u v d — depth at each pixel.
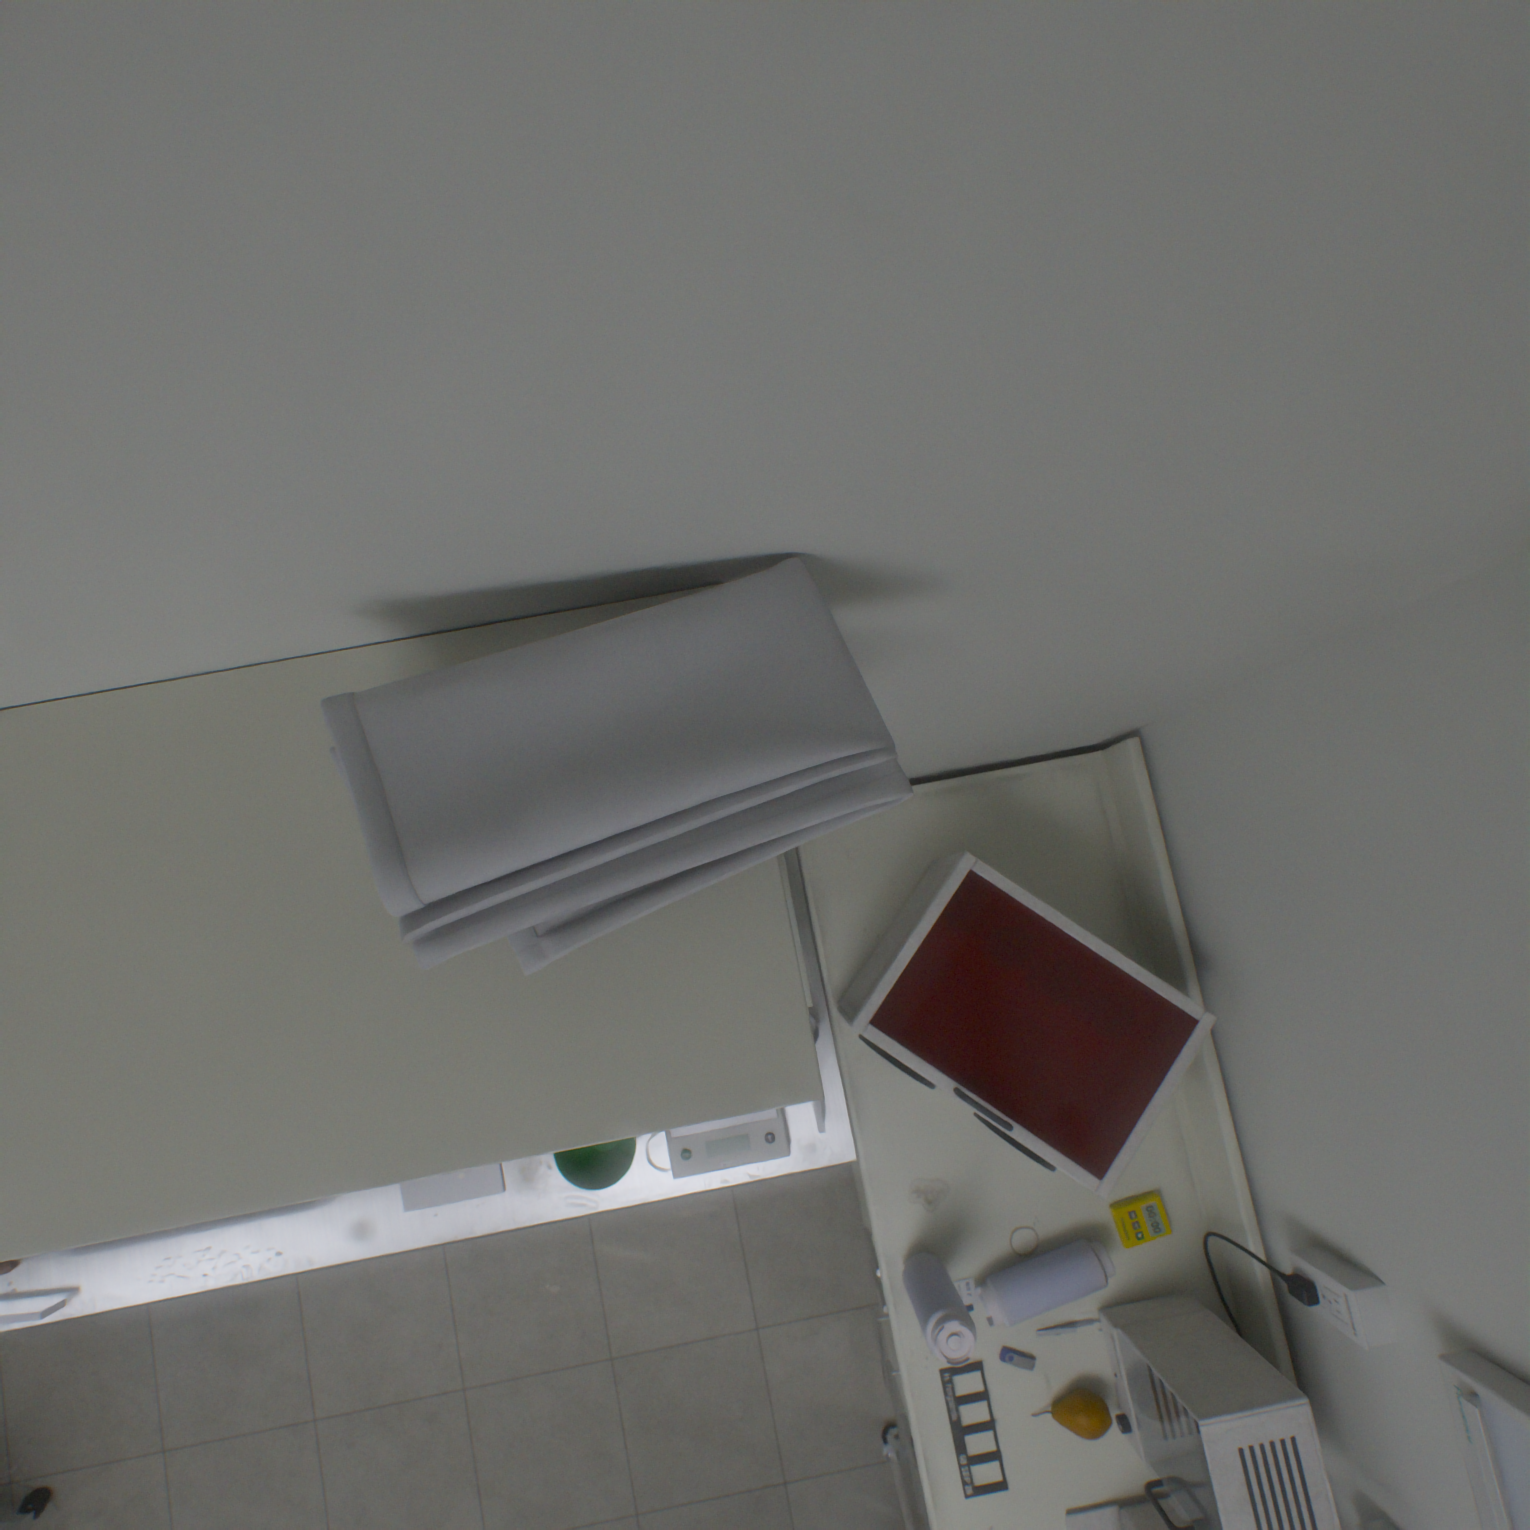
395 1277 2.035
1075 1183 1.212
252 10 0.131
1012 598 0.498
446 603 0.358
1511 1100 0.705
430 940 0.321
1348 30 0.170
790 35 0.150
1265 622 0.687
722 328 0.222
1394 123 0.196
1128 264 0.227
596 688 0.333
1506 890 0.673
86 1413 1.992
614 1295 2.037
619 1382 2.016
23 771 0.375
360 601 0.341
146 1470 1.980
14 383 0.196
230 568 0.296
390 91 0.147
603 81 0.152
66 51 0.132
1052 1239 1.203
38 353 0.188
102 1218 0.355
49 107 0.139
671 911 0.372
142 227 0.163
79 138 0.145
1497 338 0.303
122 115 0.143
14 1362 2.002
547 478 0.277
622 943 0.370
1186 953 1.161
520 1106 0.362
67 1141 0.358
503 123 0.156
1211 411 0.317
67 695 0.379
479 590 0.351
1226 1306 1.190
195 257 0.172
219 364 0.202
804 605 0.363
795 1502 1.992
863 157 0.178
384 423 0.234
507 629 0.385
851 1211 2.066
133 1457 1.983
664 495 0.302
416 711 0.313
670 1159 1.180
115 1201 0.356
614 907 0.340
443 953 0.320
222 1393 2.001
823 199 0.187
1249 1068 1.098
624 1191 1.202
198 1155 0.358
